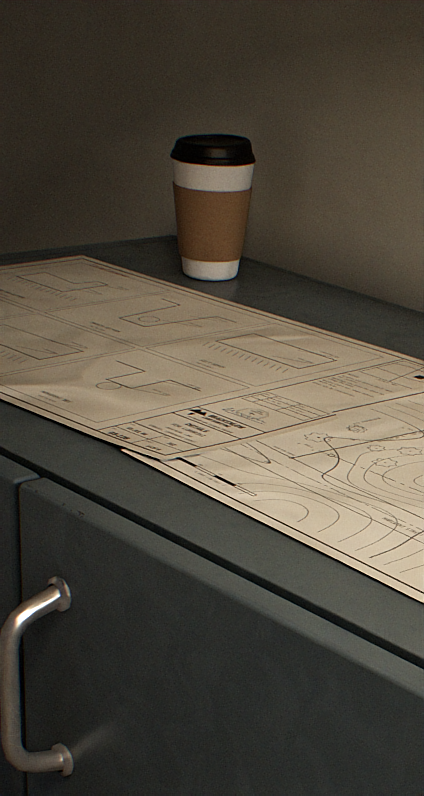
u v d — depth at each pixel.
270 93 1.287
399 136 1.199
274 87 1.282
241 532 0.787
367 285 1.261
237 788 0.757
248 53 1.294
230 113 1.327
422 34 1.159
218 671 0.745
